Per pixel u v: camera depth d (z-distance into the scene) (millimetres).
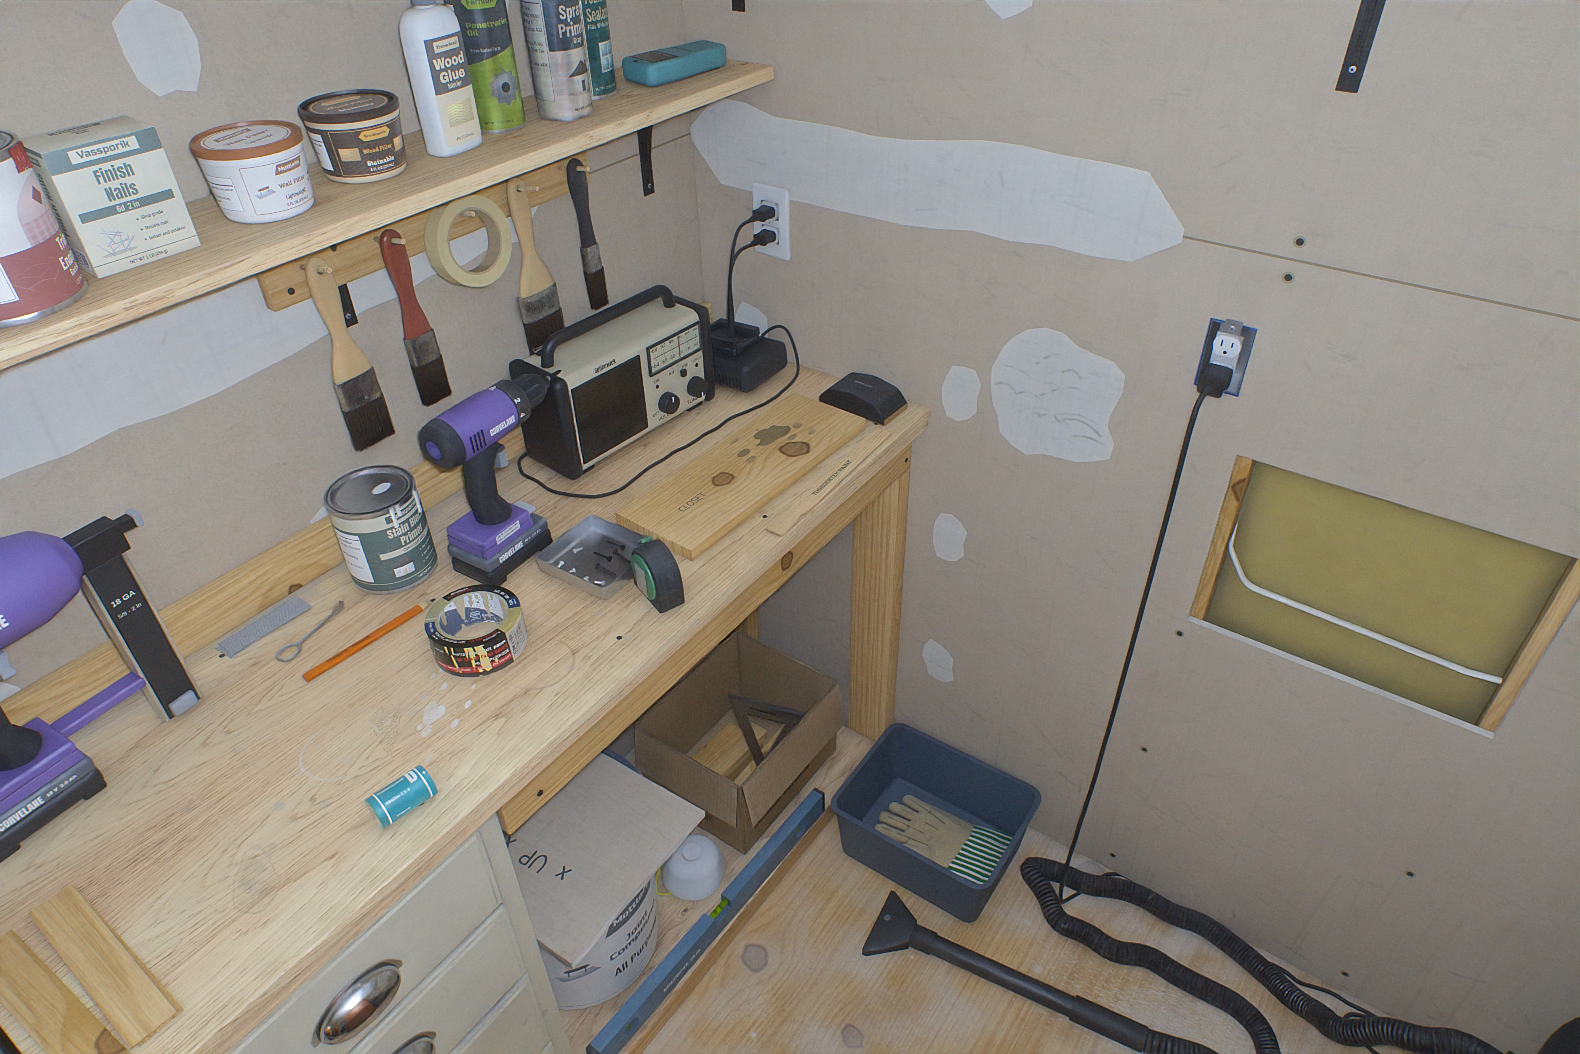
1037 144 1291
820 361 1700
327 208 1013
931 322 1527
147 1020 841
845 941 1832
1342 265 1153
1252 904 1751
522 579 1293
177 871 962
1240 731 1576
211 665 1181
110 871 964
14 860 975
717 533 1337
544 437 1438
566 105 1227
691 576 1292
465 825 1014
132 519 1010
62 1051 824
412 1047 1098
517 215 1340
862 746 2087
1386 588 1345
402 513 1227
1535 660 1265
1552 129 982
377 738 1088
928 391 1598
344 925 922
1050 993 1710
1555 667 1242
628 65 1356
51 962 892
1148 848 1834
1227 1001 1698
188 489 1143
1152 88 1177
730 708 2169
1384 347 1171
